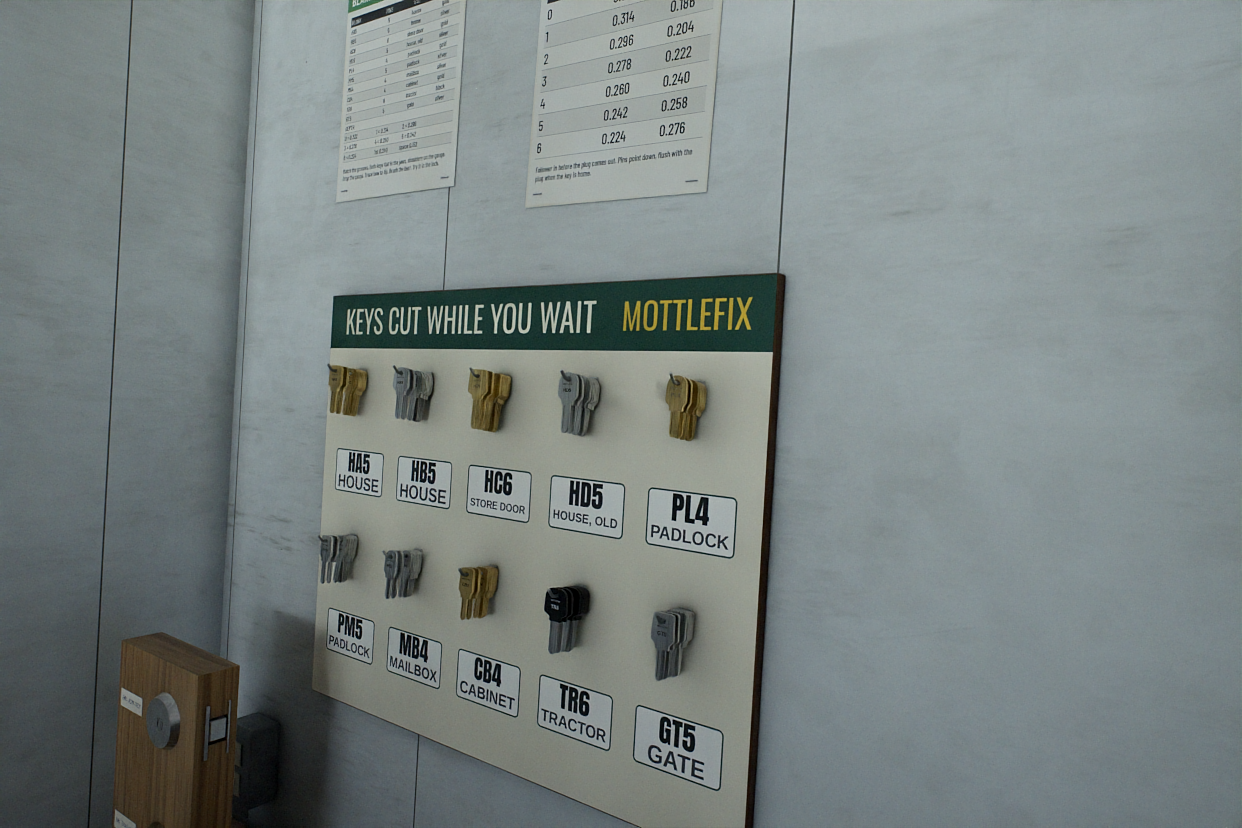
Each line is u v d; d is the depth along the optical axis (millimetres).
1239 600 479
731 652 654
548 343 775
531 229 811
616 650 720
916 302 591
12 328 899
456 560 840
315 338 1016
